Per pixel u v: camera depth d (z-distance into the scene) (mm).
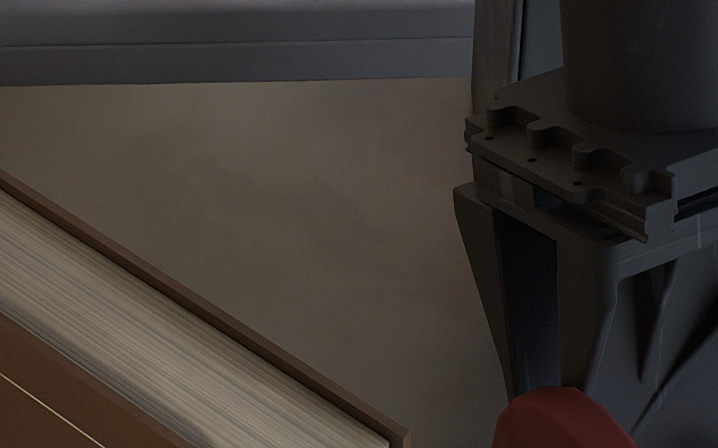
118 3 852
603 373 508
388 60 873
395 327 706
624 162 476
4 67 871
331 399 372
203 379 377
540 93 519
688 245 482
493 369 690
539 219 490
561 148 498
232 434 367
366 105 799
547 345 532
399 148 779
